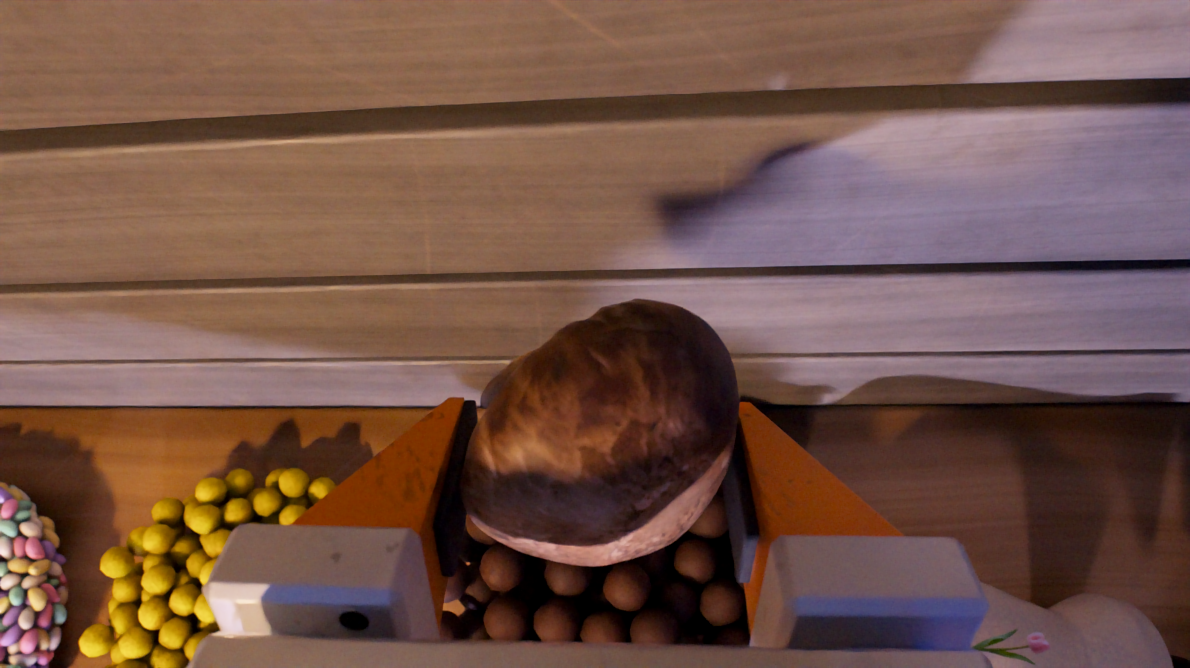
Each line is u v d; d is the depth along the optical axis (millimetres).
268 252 204
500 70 131
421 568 99
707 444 109
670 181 165
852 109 142
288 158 159
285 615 91
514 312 243
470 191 171
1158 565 340
